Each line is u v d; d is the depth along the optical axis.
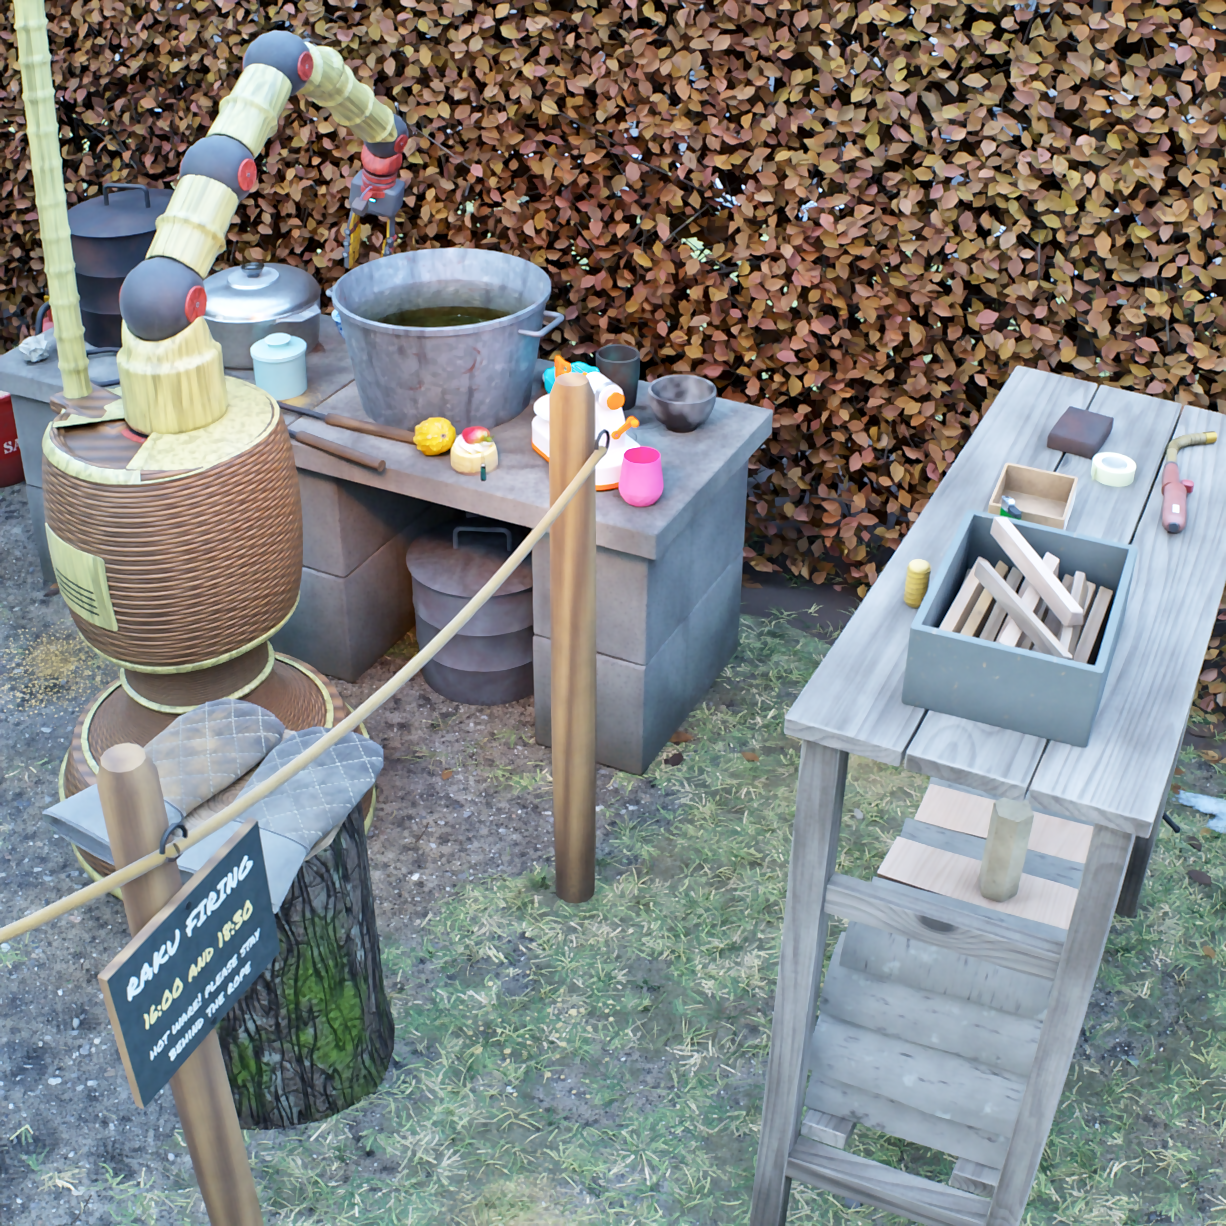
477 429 2.718
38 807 2.785
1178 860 2.685
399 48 3.184
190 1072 1.665
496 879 2.659
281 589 2.465
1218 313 2.703
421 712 3.040
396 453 2.791
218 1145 1.738
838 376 3.067
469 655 2.989
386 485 2.774
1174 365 2.812
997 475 1.983
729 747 2.958
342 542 2.947
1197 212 2.589
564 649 2.343
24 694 3.069
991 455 2.028
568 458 2.176
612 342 3.243
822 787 1.620
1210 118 2.468
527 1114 2.243
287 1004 2.094
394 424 2.851
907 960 1.812
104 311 3.115
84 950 2.492
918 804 2.821
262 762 2.129
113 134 3.937
